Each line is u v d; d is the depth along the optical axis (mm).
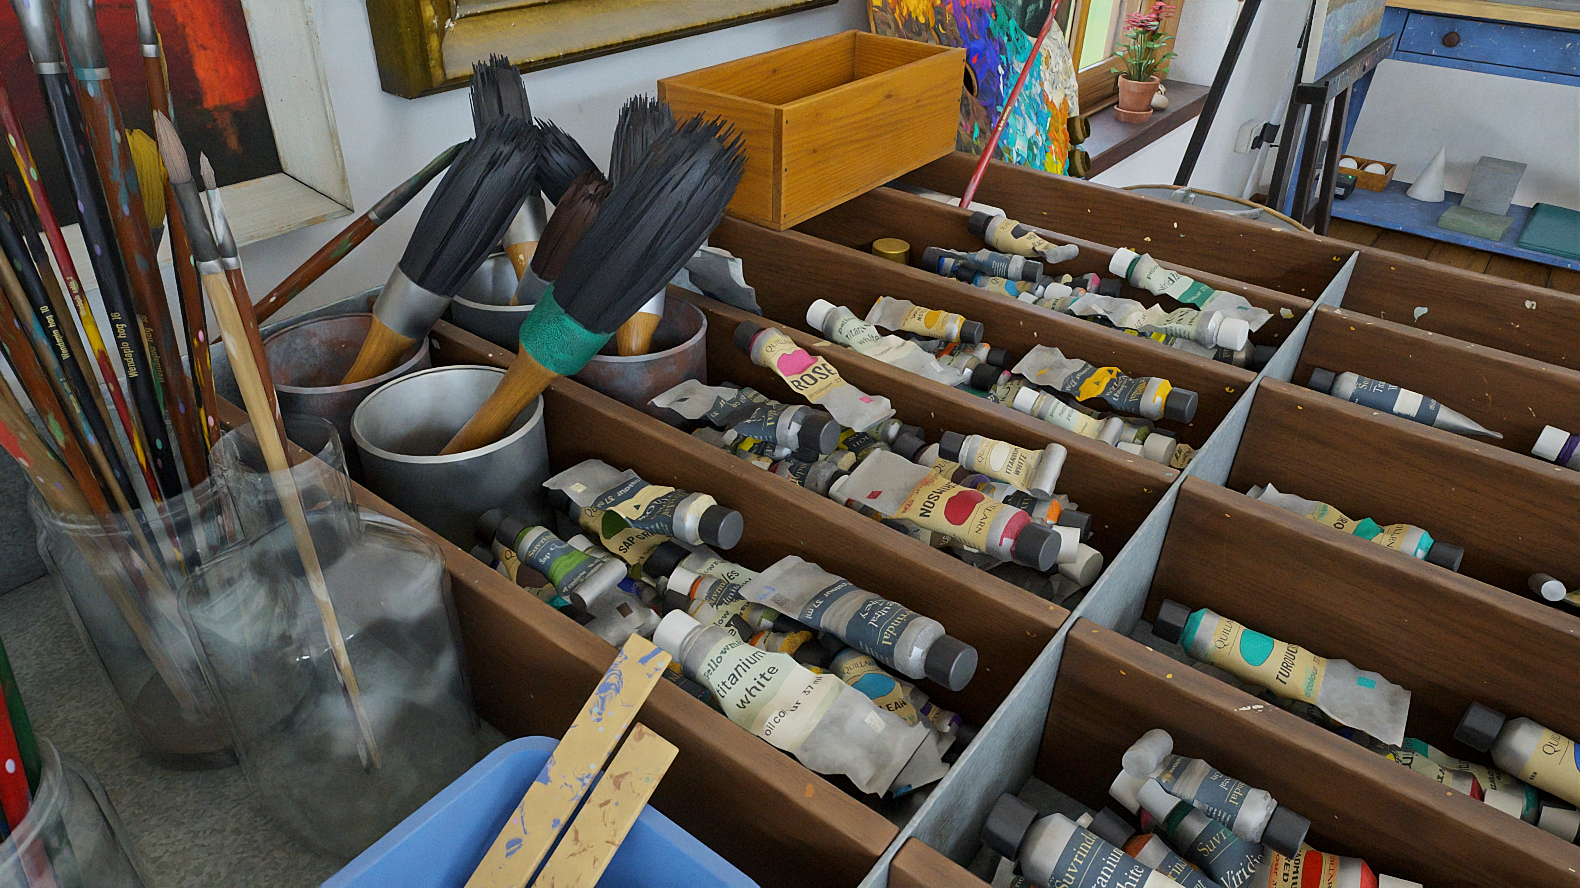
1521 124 2864
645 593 506
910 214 858
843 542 476
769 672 406
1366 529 564
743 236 802
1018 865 372
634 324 642
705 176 463
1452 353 651
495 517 509
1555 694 439
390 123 788
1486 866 345
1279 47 2943
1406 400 645
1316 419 587
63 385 406
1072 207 911
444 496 516
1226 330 633
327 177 710
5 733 264
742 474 503
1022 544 443
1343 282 770
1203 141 2084
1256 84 2879
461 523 527
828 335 661
